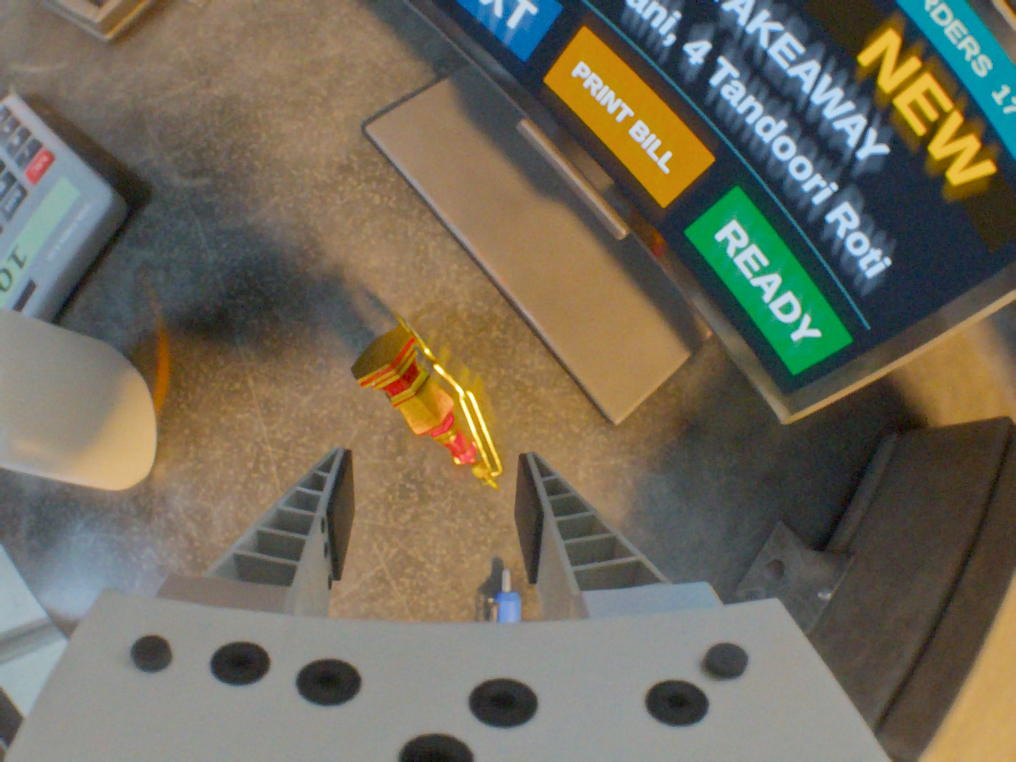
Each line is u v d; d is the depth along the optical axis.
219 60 0.239
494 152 0.249
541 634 0.075
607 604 0.094
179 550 0.206
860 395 0.272
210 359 0.220
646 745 0.056
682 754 0.055
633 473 0.244
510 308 0.245
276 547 0.113
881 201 0.146
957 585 0.158
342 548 0.135
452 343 0.239
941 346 0.291
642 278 0.251
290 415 0.223
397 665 0.067
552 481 0.147
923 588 0.170
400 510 0.225
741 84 0.156
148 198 0.224
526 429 0.239
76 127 0.221
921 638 0.156
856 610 0.197
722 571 0.244
